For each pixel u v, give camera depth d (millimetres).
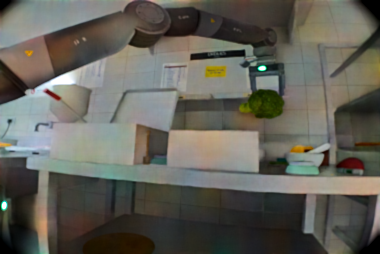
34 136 1361
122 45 391
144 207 1063
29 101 1436
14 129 1437
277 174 389
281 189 369
